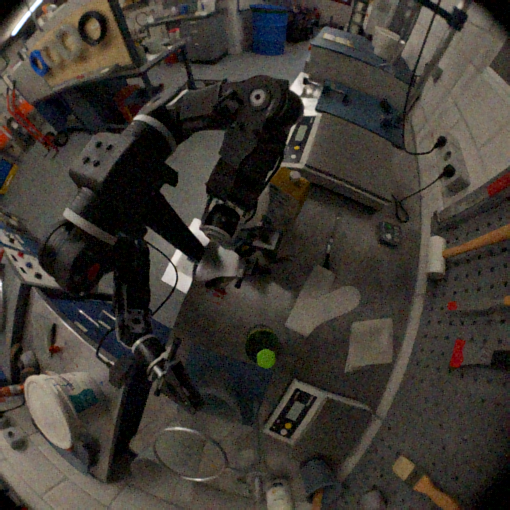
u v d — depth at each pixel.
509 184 0.153
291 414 0.387
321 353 0.459
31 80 0.725
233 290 0.502
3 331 0.400
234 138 0.224
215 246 0.530
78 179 0.210
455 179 0.351
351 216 0.547
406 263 0.511
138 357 0.278
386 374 0.434
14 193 1.758
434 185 0.508
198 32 1.586
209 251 0.526
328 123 0.546
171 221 0.451
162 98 0.259
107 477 0.324
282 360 0.458
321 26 2.927
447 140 0.379
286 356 0.460
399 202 0.558
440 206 0.465
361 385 0.431
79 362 0.444
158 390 0.305
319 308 0.483
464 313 0.269
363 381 0.434
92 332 0.602
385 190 0.484
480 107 0.219
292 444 0.357
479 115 0.236
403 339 0.473
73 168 0.210
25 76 0.624
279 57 2.229
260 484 0.145
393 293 0.490
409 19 0.185
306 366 0.452
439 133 0.472
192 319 0.485
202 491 0.504
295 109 0.210
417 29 0.425
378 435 0.328
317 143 0.521
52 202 1.635
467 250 0.270
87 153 0.215
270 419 0.400
